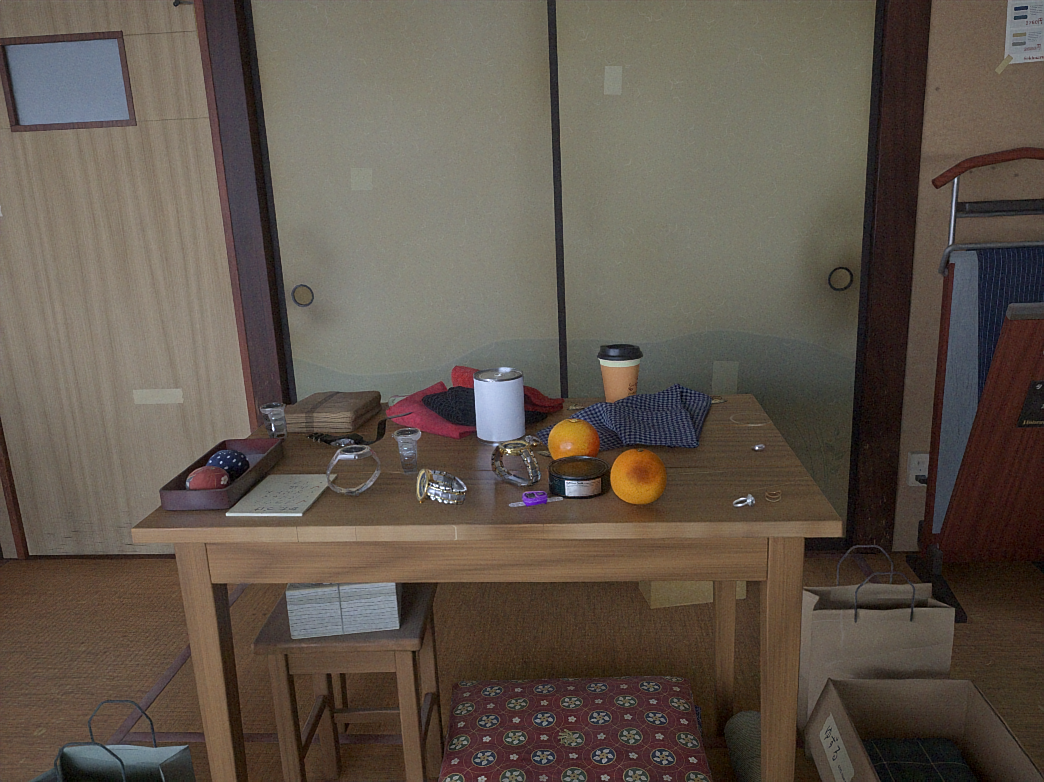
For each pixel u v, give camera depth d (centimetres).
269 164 239.5
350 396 156.8
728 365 240.9
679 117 224.9
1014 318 182.7
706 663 198.9
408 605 143.4
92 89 235.2
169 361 252.5
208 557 115.0
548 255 240.2
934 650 158.6
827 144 223.8
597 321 240.5
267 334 246.4
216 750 123.1
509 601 231.8
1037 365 189.3
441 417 145.9
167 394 255.2
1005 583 229.0
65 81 235.2
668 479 119.4
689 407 151.0
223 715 121.5
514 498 115.1
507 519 108.3
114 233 243.7
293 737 139.8
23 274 248.9
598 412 144.2
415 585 150.2
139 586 250.3
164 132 235.2
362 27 228.3
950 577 233.6
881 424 239.7
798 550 108.5
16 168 240.9
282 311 250.2
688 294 236.6
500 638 213.6
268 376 249.7
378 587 133.7
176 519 113.2
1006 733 136.3
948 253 207.1
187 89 231.8
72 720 188.5
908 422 240.2
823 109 221.7
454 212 239.1
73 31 230.1
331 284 247.1
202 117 233.5
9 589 252.0
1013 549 227.0
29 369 256.5
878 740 149.3
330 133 236.1
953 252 209.3
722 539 108.8
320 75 232.3
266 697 193.6
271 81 233.7
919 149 220.3
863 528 248.0
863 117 221.5
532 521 107.3
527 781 138.0
